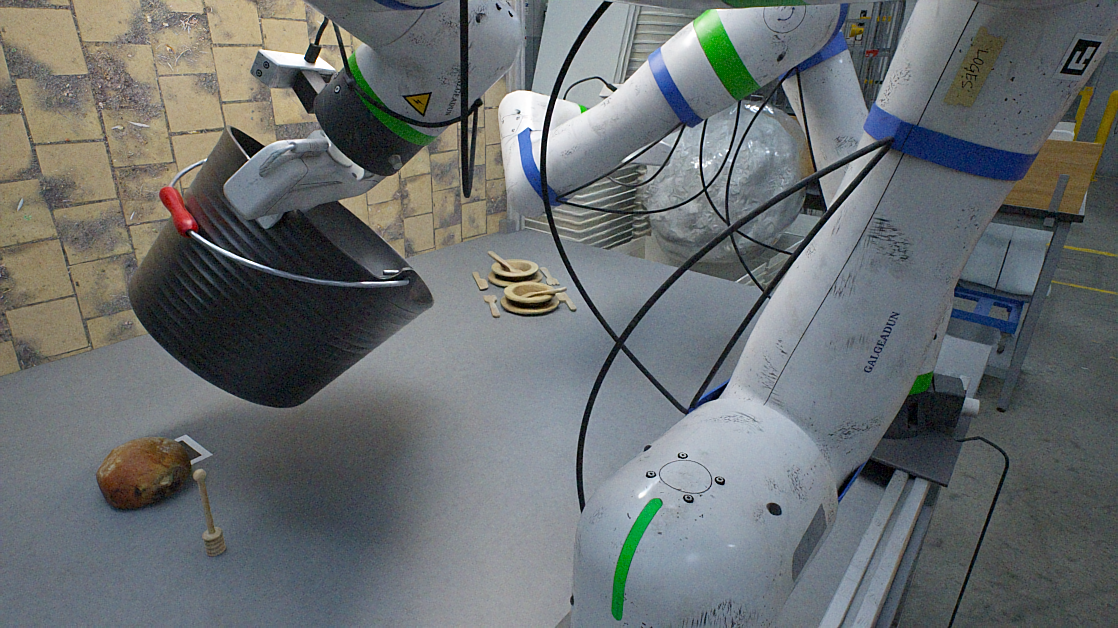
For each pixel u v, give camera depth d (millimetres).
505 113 1061
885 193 404
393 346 1216
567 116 1071
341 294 712
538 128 1021
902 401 471
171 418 971
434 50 519
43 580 683
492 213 1919
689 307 1437
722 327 1340
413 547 740
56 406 994
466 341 1245
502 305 1390
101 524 761
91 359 1137
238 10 1217
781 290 486
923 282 415
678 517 366
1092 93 7844
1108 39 342
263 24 1260
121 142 1123
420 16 492
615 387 1095
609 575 368
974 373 1180
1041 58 340
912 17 389
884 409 461
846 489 472
